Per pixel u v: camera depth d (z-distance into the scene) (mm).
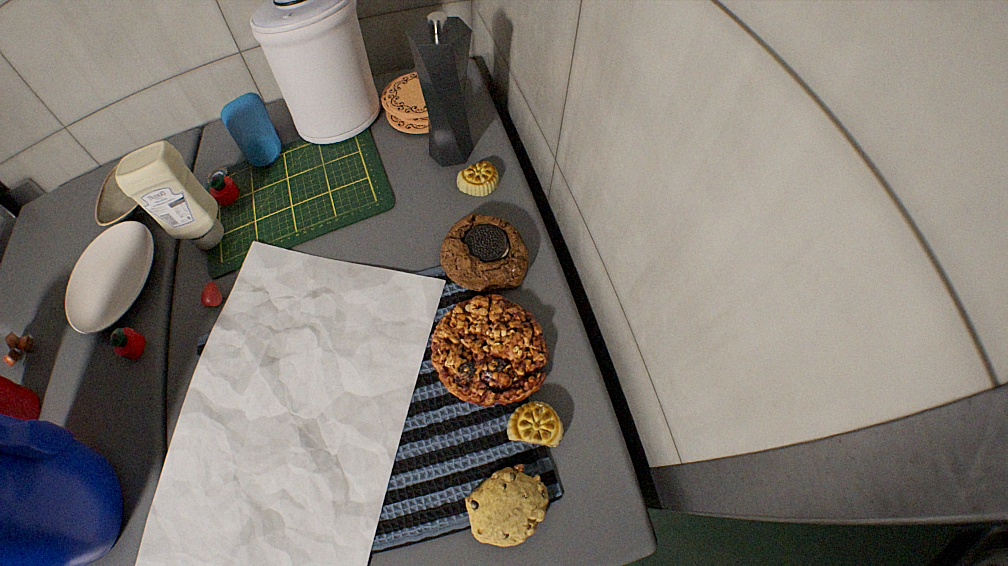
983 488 69
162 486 313
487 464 337
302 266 427
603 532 311
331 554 296
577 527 314
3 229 514
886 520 108
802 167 136
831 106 113
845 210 120
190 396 354
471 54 706
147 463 323
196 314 401
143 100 552
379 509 315
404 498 322
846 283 126
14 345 345
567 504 323
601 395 368
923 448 93
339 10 377
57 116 486
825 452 143
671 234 248
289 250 435
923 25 69
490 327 379
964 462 77
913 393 100
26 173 535
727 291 204
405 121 515
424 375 373
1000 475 64
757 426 194
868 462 119
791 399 166
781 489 175
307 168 491
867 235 113
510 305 390
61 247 447
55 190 504
